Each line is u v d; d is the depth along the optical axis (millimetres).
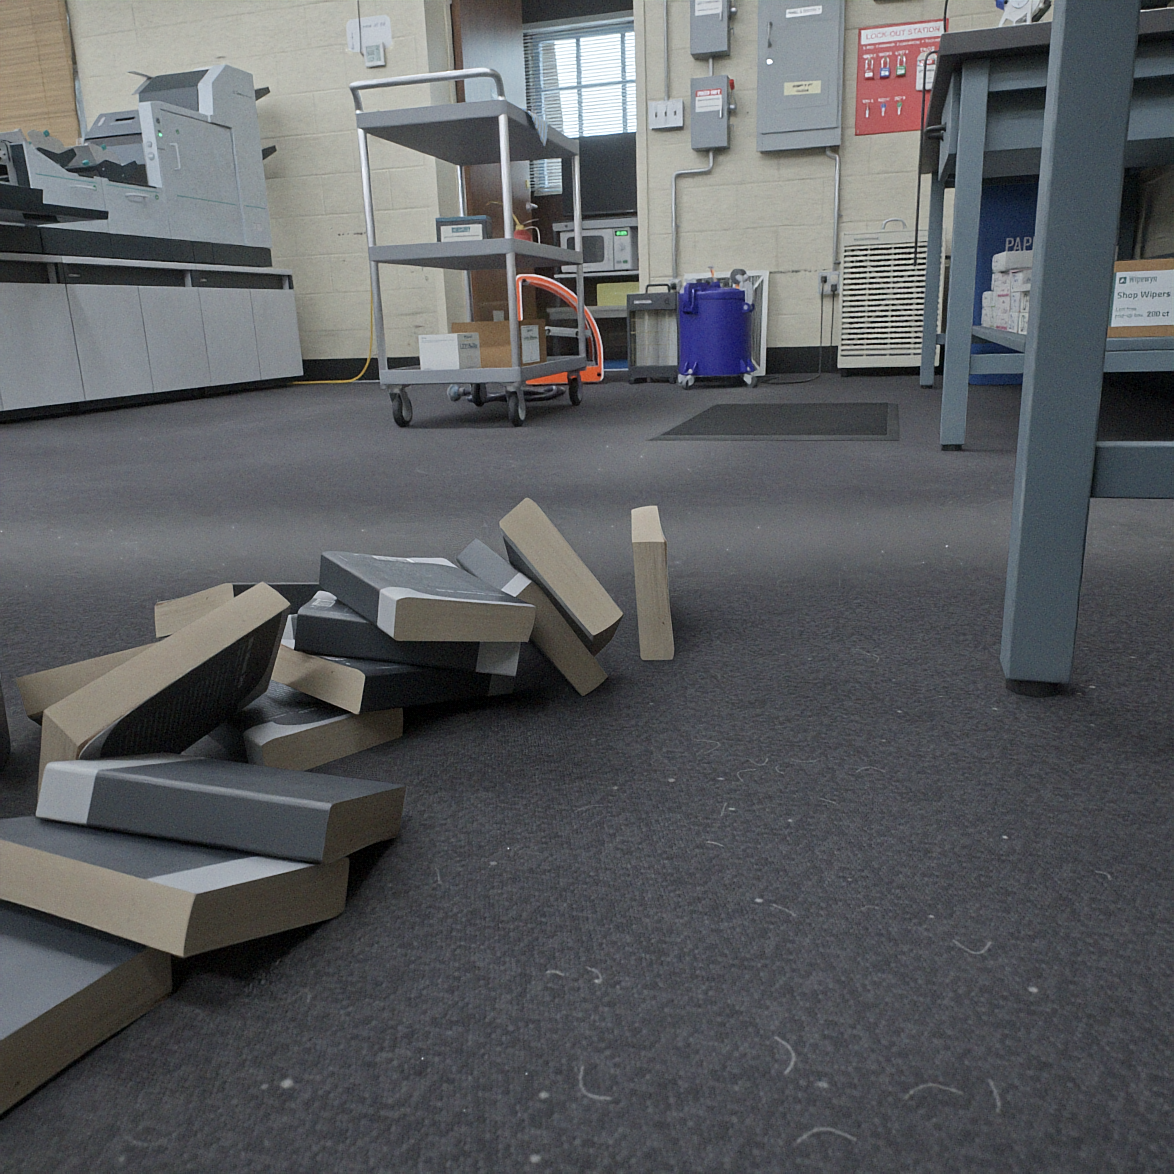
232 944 500
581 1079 403
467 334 2894
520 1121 383
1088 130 659
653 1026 431
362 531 1489
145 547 1433
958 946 477
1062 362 700
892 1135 370
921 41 4254
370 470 2111
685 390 3983
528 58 6656
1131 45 639
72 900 455
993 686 798
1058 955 468
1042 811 600
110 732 565
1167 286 1954
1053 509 728
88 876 453
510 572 804
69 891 456
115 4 5298
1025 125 1940
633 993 453
